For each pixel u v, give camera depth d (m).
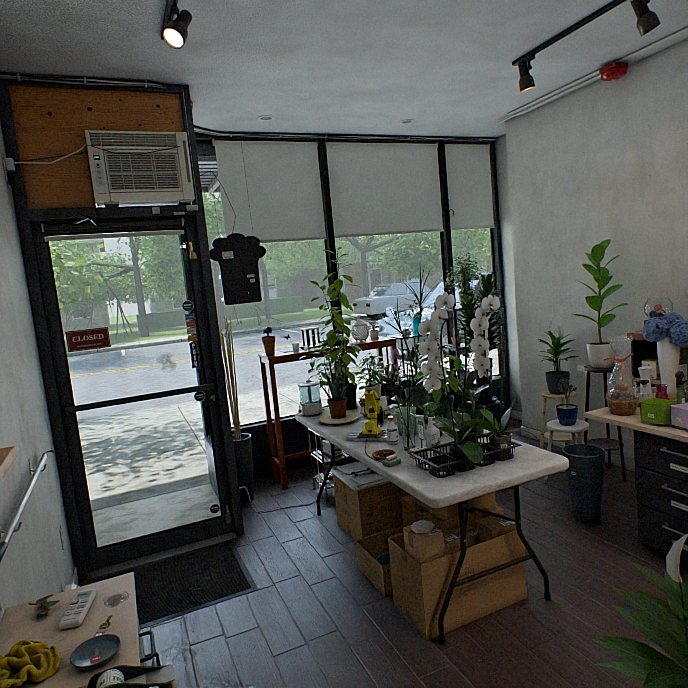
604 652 2.214
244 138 4.393
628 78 3.640
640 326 3.810
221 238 4.302
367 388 3.879
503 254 5.512
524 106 4.342
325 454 4.114
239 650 2.443
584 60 3.491
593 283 4.133
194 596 2.902
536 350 4.800
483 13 2.710
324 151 4.678
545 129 4.363
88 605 1.381
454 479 2.316
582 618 2.436
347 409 3.730
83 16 2.377
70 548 3.159
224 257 4.325
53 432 3.100
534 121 4.459
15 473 2.049
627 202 3.772
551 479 4.016
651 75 3.490
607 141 3.853
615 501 3.558
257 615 2.692
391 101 3.939
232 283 4.366
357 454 2.798
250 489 4.122
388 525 3.334
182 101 3.257
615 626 2.363
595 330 4.175
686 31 3.144
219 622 2.665
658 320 3.119
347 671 2.247
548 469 2.367
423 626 2.399
